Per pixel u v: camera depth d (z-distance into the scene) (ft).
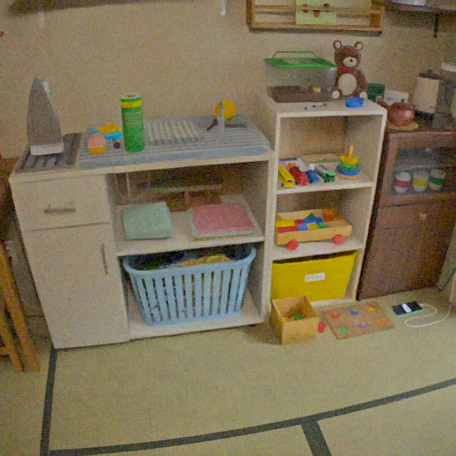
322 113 5.043
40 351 5.650
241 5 5.215
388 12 5.581
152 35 5.189
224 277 5.621
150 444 4.528
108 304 5.334
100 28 5.015
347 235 6.152
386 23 5.655
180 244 5.275
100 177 4.537
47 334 5.937
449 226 6.183
